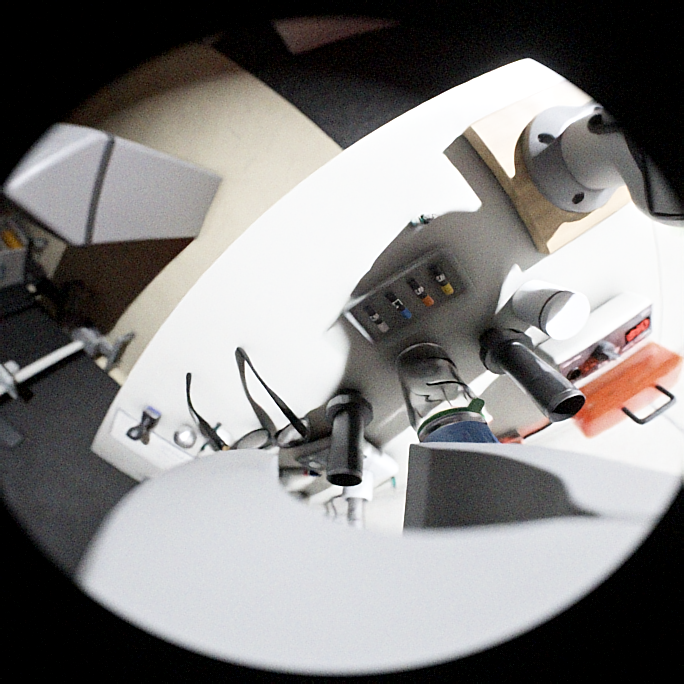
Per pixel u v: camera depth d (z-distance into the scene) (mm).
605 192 104
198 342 260
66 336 1297
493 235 171
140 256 1064
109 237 523
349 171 157
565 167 101
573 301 141
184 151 763
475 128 113
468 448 56
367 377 265
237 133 726
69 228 375
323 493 451
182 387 307
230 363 272
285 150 772
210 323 244
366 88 592
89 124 604
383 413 294
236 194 886
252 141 749
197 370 285
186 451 418
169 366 287
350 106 647
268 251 199
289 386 282
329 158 785
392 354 246
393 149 143
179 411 340
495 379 252
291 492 456
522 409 276
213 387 298
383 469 314
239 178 845
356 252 194
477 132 115
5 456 600
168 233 778
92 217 418
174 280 1134
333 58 511
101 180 367
